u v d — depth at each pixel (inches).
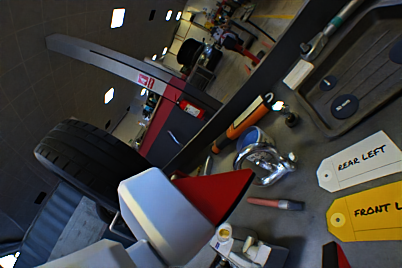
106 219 68.42
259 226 7.19
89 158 13.53
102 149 14.37
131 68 72.11
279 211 6.35
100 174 13.08
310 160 5.63
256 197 8.66
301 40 7.29
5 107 66.79
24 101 83.37
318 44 5.42
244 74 94.53
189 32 402.09
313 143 5.77
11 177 93.16
